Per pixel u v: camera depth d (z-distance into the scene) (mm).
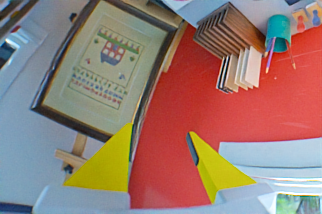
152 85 677
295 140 421
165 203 483
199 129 626
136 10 721
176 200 470
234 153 469
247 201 57
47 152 377
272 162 399
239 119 553
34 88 412
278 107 505
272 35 504
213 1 515
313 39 583
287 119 468
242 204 55
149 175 627
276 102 519
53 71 389
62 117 370
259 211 54
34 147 332
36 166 308
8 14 241
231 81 561
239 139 507
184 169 543
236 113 575
